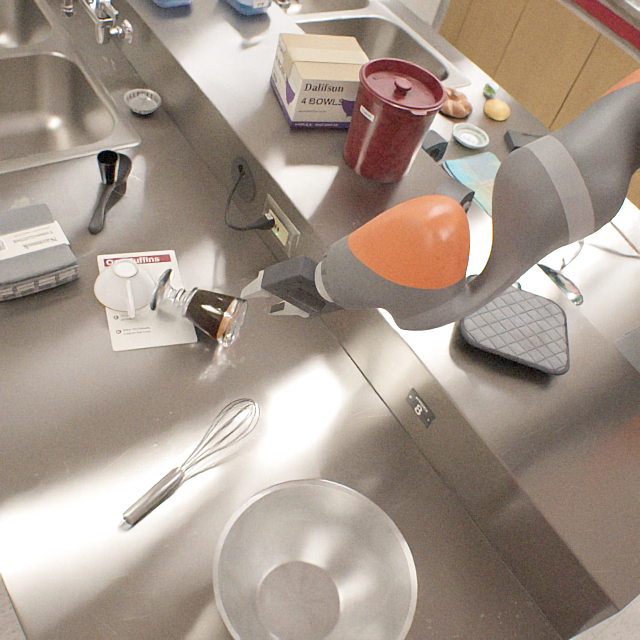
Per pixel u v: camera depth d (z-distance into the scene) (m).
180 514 0.973
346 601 0.941
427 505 1.072
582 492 0.974
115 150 1.428
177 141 1.493
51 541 0.906
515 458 0.985
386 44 2.150
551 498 0.955
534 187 0.792
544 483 0.969
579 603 0.927
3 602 1.662
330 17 2.021
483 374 1.072
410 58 2.095
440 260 0.799
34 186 1.311
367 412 1.158
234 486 1.019
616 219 1.698
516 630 0.974
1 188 1.288
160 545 0.938
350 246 0.873
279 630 0.900
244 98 1.396
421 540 1.032
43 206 1.222
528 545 0.980
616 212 0.816
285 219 1.256
